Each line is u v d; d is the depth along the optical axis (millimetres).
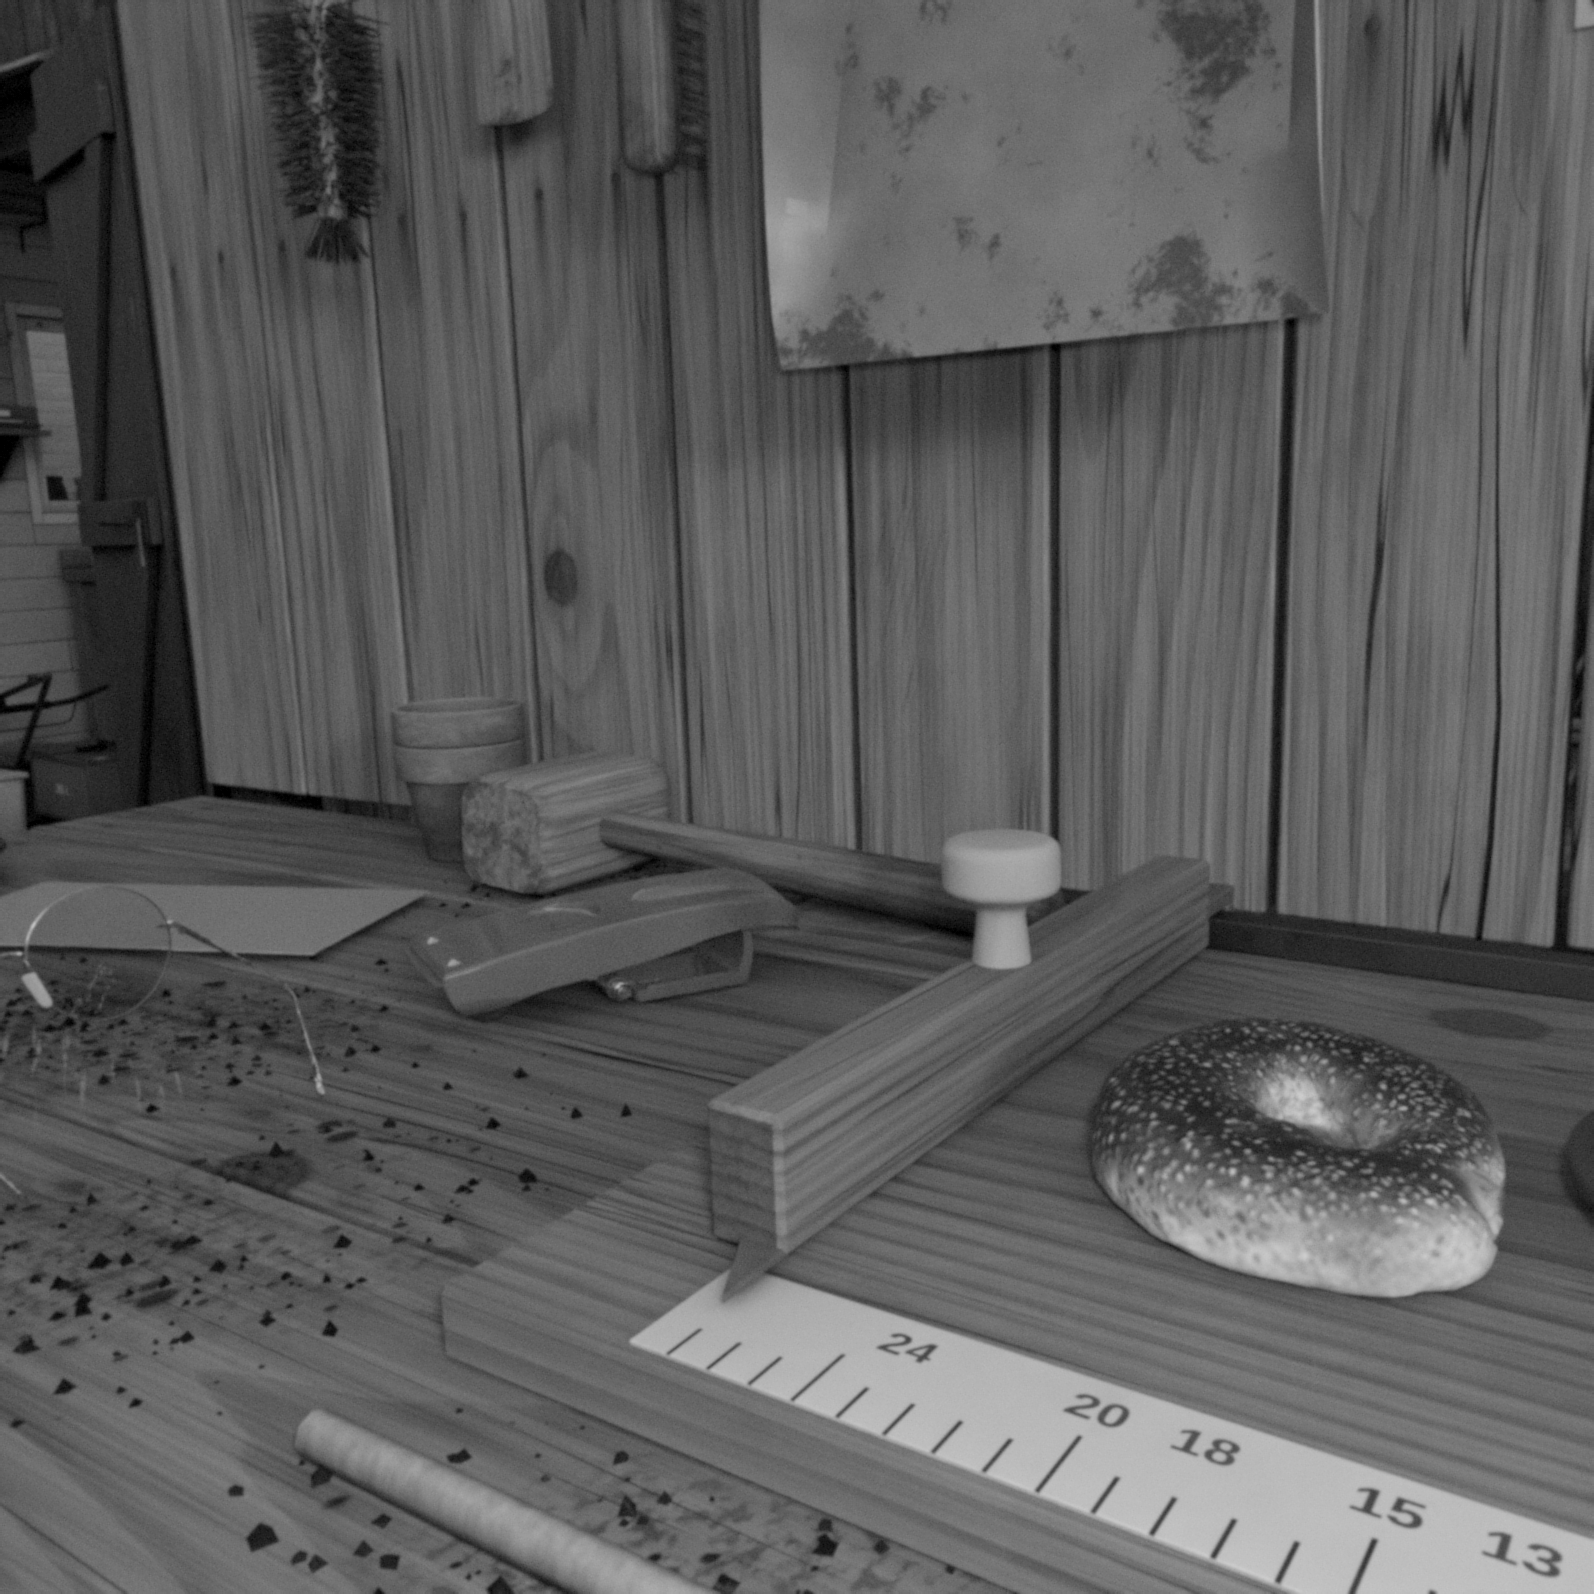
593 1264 333
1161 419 631
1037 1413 271
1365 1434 265
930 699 718
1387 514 587
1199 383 620
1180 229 554
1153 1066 361
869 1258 332
